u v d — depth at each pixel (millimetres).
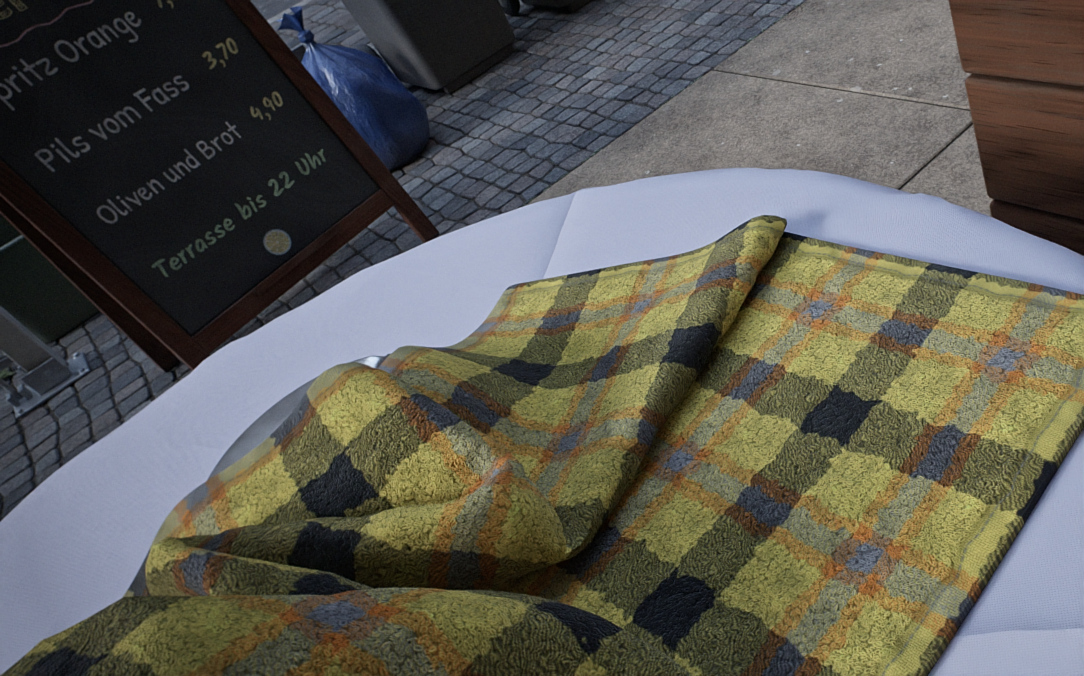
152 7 1857
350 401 331
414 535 290
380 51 3227
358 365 346
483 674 236
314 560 292
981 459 284
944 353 325
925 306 348
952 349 325
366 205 2172
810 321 368
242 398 481
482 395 361
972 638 247
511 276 486
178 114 1895
